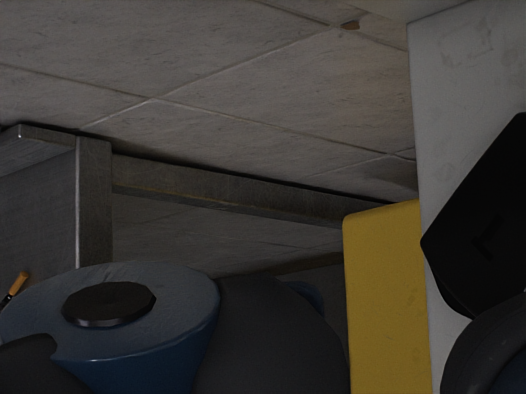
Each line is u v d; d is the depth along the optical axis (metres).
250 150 1.115
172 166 1.131
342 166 1.189
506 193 0.644
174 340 0.100
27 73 0.873
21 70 0.867
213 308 0.105
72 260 1.001
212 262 1.716
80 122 1.003
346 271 1.158
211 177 1.164
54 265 1.020
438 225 0.676
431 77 0.736
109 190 1.034
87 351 0.099
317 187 1.277
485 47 0.708
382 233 1.129
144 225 1.445
